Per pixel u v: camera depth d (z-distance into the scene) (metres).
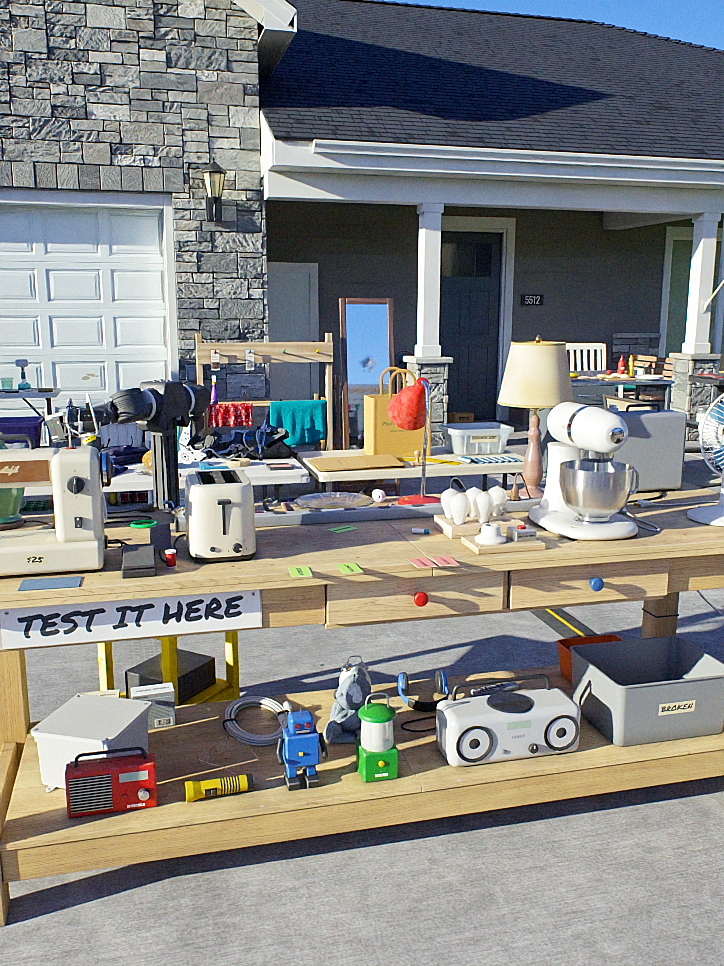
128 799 2.203
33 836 2.104
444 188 8.659
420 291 8.927
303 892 2.235
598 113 9.931
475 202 8.766
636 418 2.882
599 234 11.509
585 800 2.657
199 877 2.293
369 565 2.118
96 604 2.016
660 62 12.958
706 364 9.744
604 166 8.665
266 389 9.032
